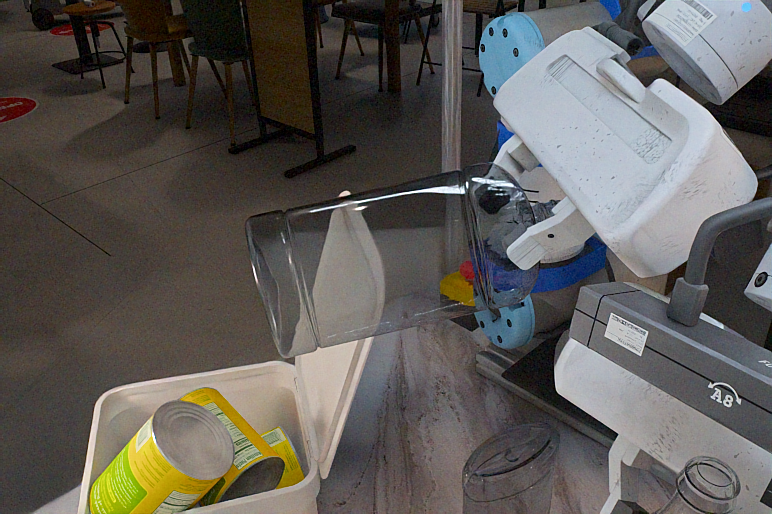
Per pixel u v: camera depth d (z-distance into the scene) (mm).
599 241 706
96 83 4865
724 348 277
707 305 2370
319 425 620
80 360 2253
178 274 2676
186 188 3334
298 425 740
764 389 256
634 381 364
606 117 388
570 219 375
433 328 999
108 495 566
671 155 330
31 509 1752
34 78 5038
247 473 612
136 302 2525
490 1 4494
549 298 681
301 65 3301
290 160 3570
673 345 285
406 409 861
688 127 324
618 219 333
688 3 365
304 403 657
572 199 369
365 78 4704
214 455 573
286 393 733
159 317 2440
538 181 638
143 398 707
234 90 4598
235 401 730
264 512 582
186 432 570
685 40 362
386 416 852
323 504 744
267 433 722
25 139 3986
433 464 785
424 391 888
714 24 357
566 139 398
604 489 746
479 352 901
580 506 728
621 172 351
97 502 573
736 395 264
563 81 438
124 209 3170
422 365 931
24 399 2104
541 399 821
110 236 2957
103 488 572
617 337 307
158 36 4033
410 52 5209
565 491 746
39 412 2053
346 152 3585
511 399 869
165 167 3559
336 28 5944
